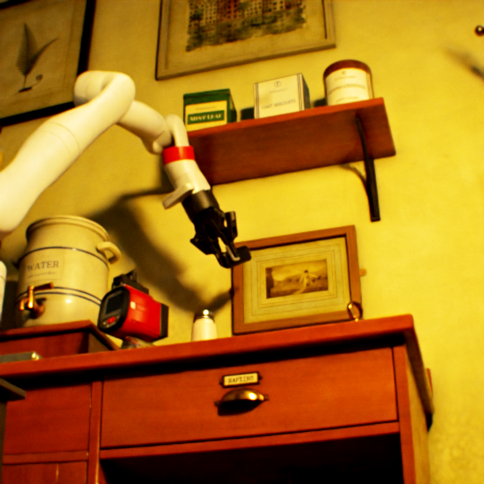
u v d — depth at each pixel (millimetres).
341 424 1339
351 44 2311
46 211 2341
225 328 2021
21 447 1483
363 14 2350
